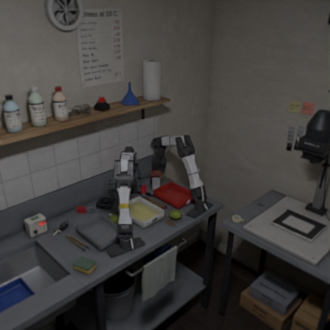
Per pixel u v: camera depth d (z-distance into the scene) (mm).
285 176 2524
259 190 2725
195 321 2532
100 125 2152
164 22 2243
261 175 2670
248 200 2833
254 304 2549
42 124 1748
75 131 2041
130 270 2331
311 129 1885
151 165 2560
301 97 2267
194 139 2854
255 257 2962
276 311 2468
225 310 2623
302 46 2167
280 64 2302
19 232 1966
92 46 1938
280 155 2503
